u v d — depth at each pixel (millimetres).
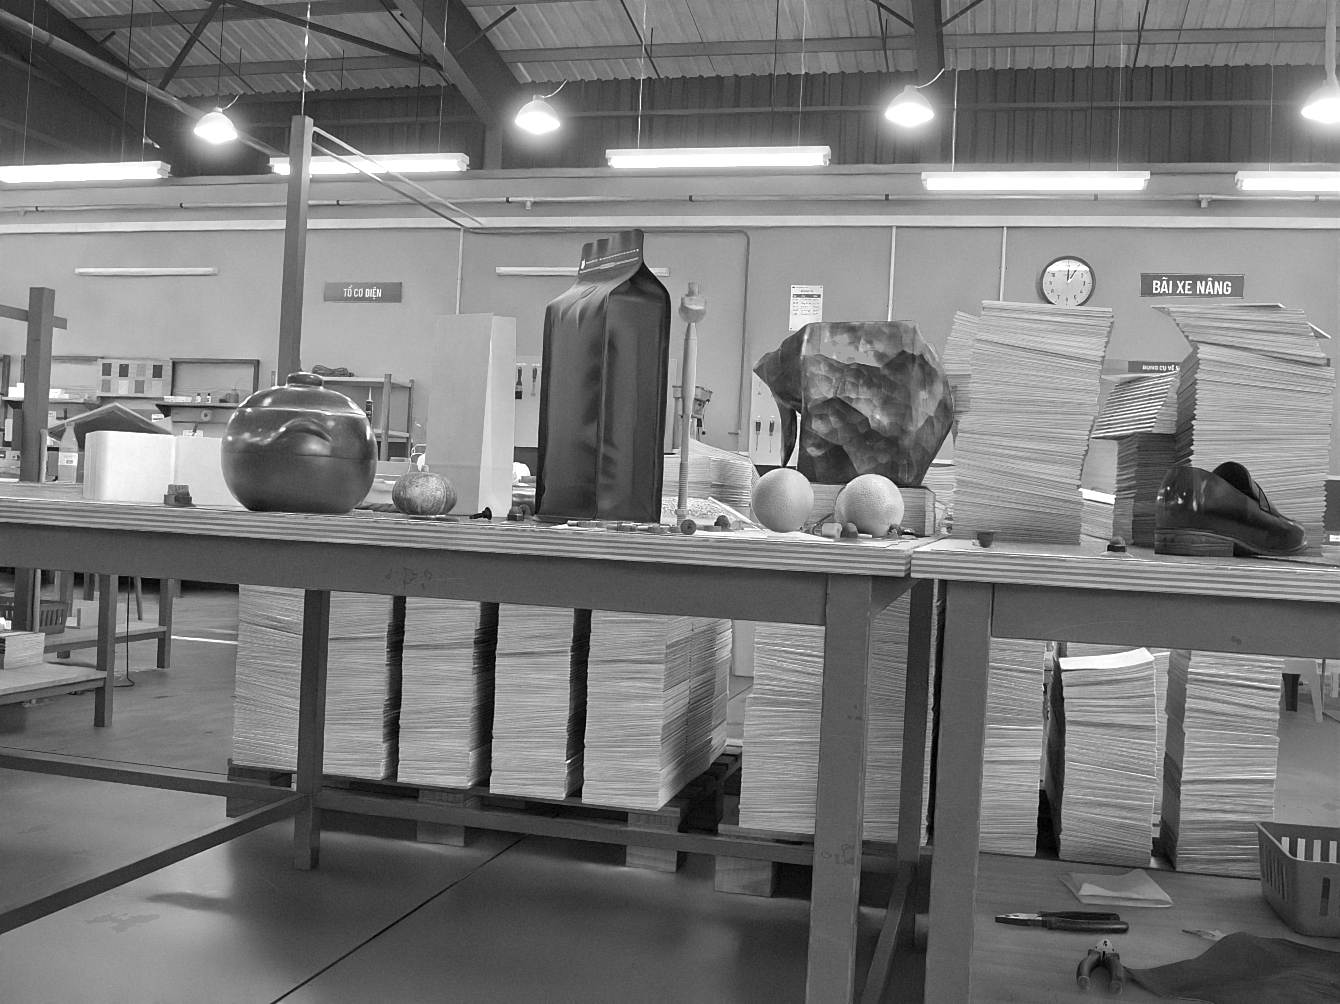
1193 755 2450
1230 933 1954
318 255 9426
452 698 2877
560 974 2154
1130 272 8092
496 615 2985
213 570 1328
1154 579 1076
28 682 3751
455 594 1264
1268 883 2115
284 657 2971
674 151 7147
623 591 1224
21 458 4365
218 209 9629
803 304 8577
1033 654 2522
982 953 1824
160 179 9718
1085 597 1125
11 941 2146
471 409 1676
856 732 1163
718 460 2308
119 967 2065
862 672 1162
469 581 1261
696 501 1739
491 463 1691
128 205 9741
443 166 7487
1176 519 1384
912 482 2052
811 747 2624
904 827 2373
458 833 2912
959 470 1767
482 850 2892
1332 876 1932
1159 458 1979
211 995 1976
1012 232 8266
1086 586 1089
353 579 1290
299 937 2261
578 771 2928
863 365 2079
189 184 9657
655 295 1494
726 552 1162
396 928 2339
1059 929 1946
